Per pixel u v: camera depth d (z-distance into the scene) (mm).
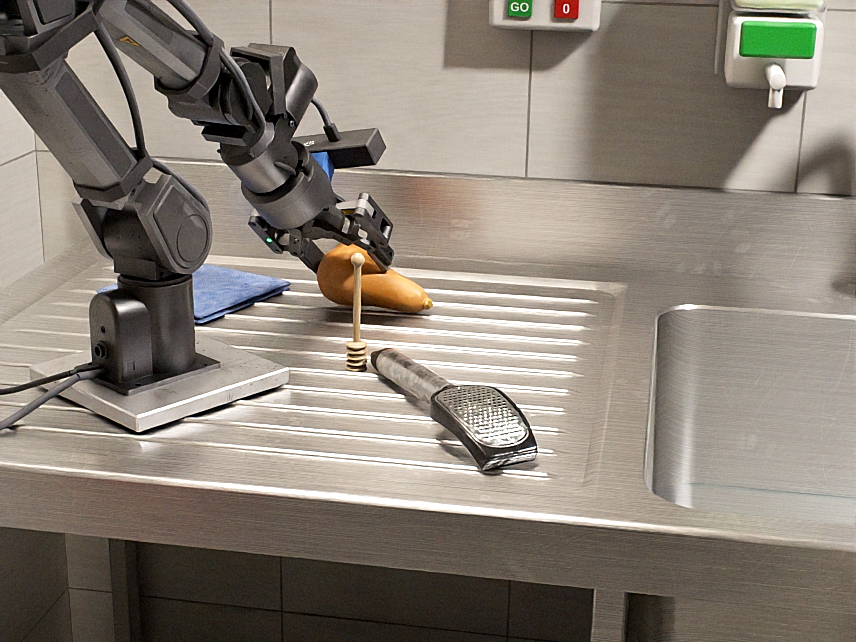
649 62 1500
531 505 984
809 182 1510
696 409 1472
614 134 1532
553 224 1562
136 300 1151
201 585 1814
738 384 1457
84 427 1120
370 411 1156
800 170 1507
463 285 1517
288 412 1158
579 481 1039
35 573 1749
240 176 1269
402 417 1149
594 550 965
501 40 1522
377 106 1570
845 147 1491
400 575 1755
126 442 1093
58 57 981
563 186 1546
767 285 1516
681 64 1495
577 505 985
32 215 1668
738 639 1011
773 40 1326
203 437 1105
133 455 1069
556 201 1553
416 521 983
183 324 1175
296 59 1270
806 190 1513
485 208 1570
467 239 1586
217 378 1182
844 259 1515
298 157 1297
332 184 1594
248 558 1788
